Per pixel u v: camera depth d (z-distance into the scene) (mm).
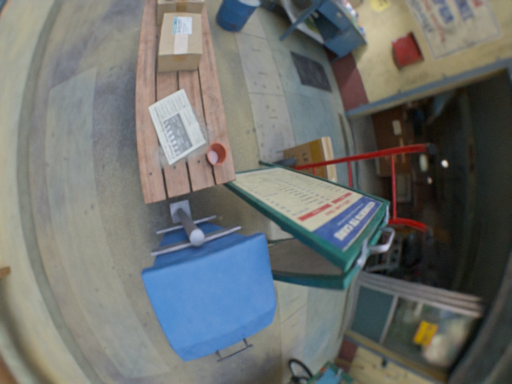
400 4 487
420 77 653
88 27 572
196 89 555
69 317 468
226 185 699
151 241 858
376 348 1204
